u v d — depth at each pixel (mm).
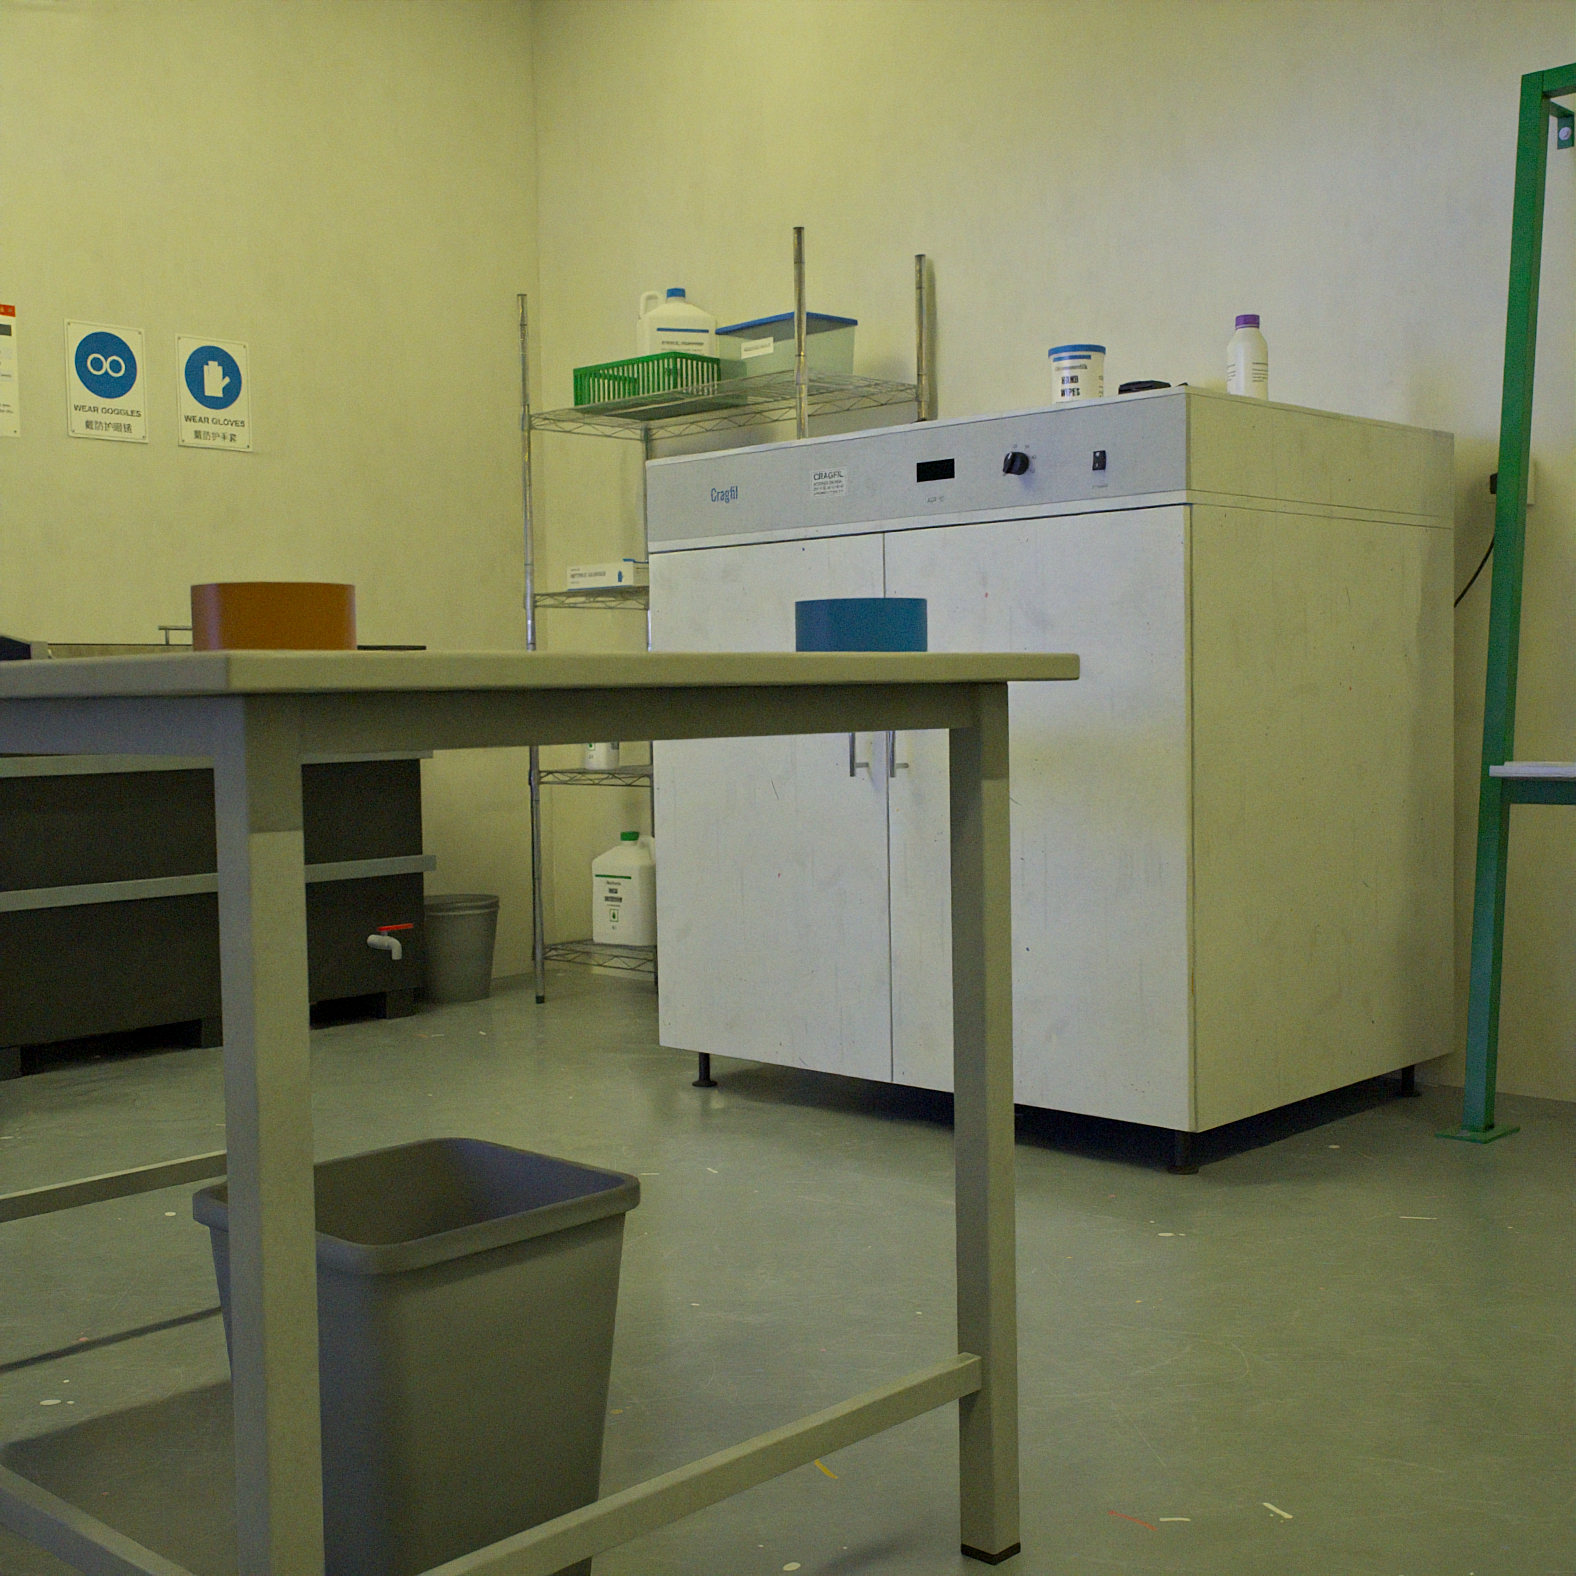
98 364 4674
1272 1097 3290
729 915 3808
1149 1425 2113
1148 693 3124
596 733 1434
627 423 5166
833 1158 3336
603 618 5504
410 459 5318
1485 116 3706
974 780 1752
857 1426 1659
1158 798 3121
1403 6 3806
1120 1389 2222
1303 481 3317
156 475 4789
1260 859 3246
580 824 5617
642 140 5295
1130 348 4267
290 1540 1254
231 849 1234
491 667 1289
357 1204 1857
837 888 3608
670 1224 2942
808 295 4908
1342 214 3913
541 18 5555
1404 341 3837
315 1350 1263
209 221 4876
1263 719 3242
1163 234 4197
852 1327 2452
